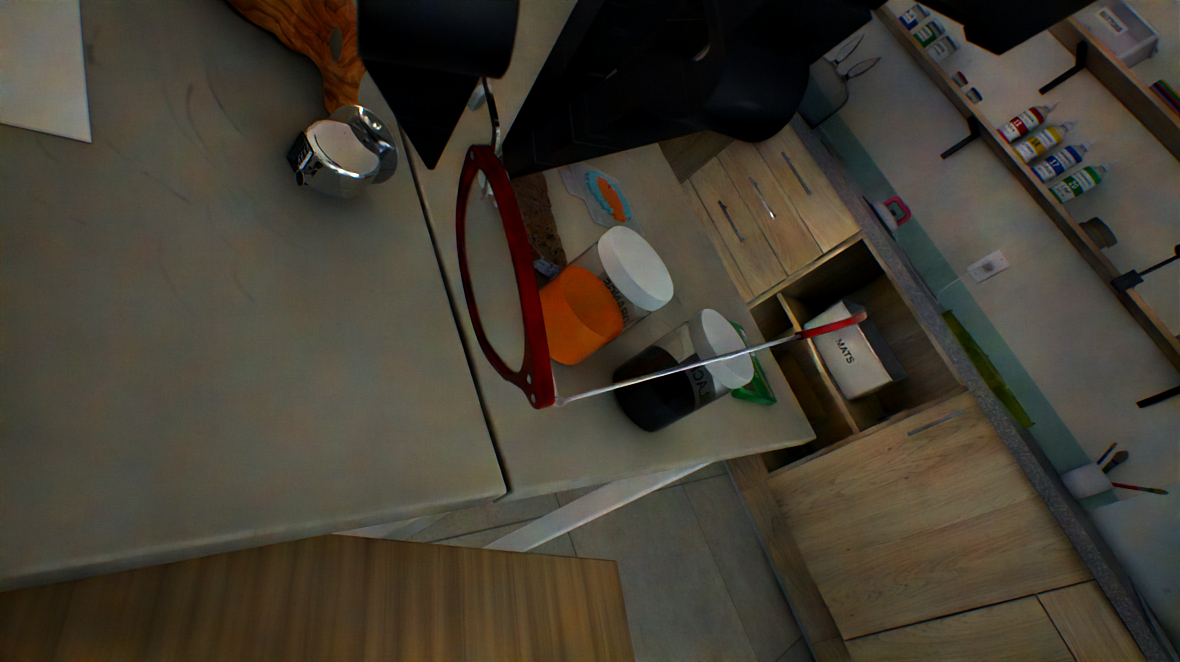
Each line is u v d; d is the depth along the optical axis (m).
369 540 0.304
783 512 1.930
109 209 0.263
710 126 0.098
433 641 0.300
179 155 0.305
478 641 0.318
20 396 0.203
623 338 0.556
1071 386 1.899
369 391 0.315
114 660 0.208
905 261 1.929
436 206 0.451
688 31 1.688
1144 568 1.737
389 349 0.341
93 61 0.297
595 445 0.436
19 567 0.180
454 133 0.532
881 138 2.357
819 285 2.137
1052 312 1.948
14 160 0.243
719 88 0.089
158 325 0.252
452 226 0.452
